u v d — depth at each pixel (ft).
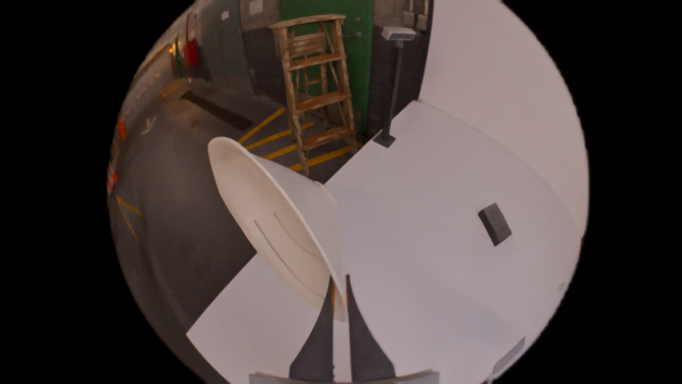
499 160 2.150
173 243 4.161
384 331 1.171
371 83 4.914
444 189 1.879
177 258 3.917
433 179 1.949
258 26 5.017
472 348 0.960
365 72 4.712
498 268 1.370
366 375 0.279
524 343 0.668
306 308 1.275
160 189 5.296
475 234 1.588
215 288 3.648
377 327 1.193
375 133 6.174
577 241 1.154
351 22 3.707
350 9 3.391
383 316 1.241
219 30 5.861
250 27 5.181
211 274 3.841
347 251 1.542
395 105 5.011
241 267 4.042
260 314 1.215
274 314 1.228
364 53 4.281
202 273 3.815
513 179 1.969
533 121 1.659
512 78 1.541
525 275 1.260
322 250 0.492
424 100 2.772
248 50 6.290
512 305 1.112
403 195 1.840
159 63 11.628
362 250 1.546
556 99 1.027
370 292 1.353
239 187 1.072
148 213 4.635
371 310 1.272
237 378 0.764
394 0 2.725
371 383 0.266
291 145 6.299
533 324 0.809
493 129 2.275
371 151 2.161
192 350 2.239
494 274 1.343
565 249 1.234
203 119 7.712
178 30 7.092
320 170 5.690
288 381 0.260
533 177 2.003
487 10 0.967
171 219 4.615
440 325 1.157
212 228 4.571
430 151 2.181
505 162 2.136
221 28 5.696
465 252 1.497
